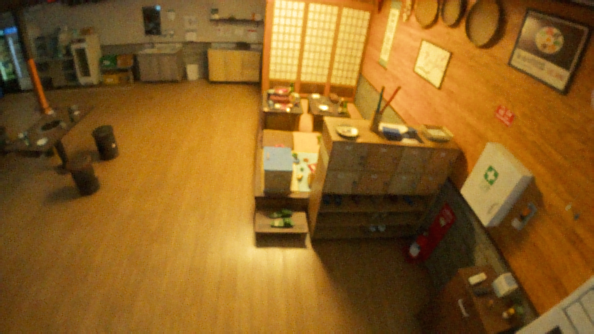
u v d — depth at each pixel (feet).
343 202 8.414
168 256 7.874
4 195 8.423
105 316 5.902
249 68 19.488
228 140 13.658
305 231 8.777
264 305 7.021
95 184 9.493
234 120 15.459
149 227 8.667
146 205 9.462
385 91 12.406
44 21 15.886
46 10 15.380
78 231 7.941
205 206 9.837
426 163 7.184
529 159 4.696
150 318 6.176
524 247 4.647
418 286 7.816
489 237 5.759
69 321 5.482
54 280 6.292
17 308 5.203
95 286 6.530
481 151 6.278
